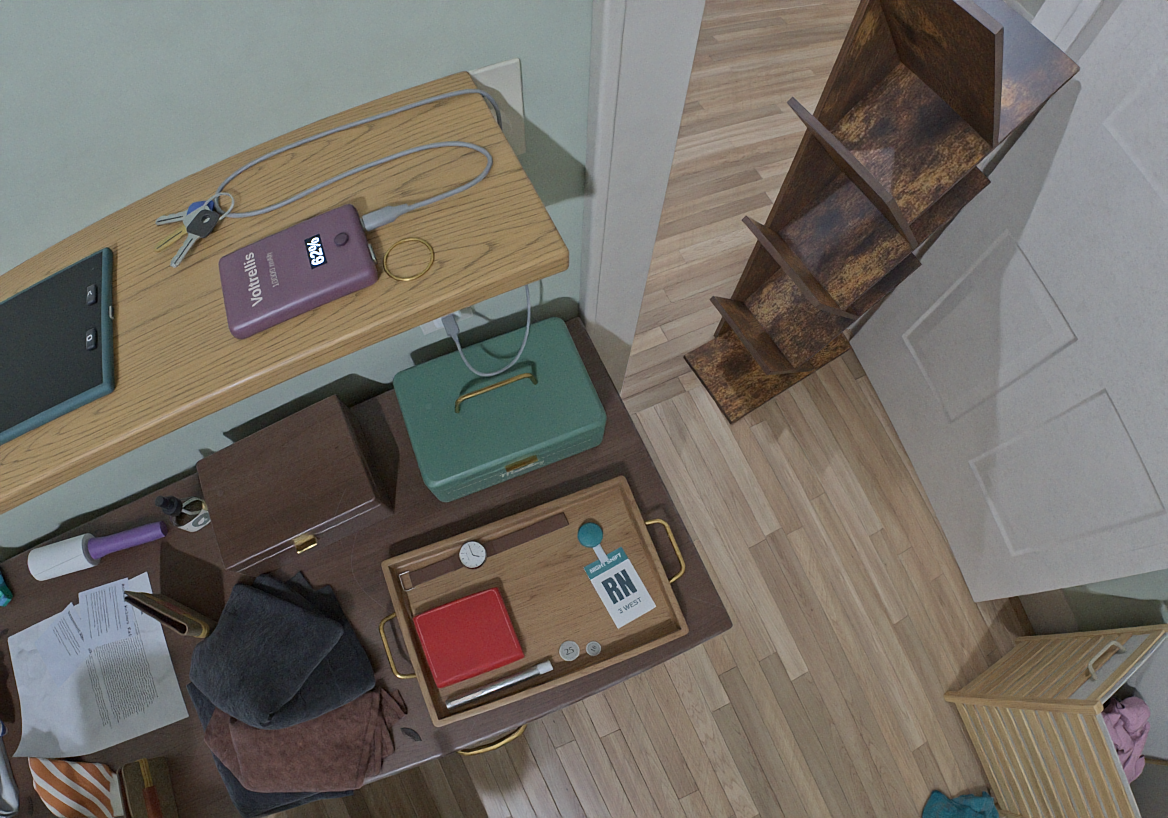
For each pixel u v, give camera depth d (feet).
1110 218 2.719
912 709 4.691
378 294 1.204
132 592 2.089
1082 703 3.073
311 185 1.314
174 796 2.011
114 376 1.127
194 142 1.276
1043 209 3.179
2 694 2.095
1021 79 2.685
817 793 4.453
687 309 6.096
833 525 5.314
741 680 4.826
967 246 3.962
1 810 1.820
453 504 2.509
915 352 5.002
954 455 4.832
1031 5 7.794
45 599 2.279
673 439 5.600
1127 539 3.155
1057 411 3.568
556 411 2.361
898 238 3.895
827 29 8.032
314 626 2.152
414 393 2.381
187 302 1.199
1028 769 3.728
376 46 1.291
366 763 2.023
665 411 5.698
